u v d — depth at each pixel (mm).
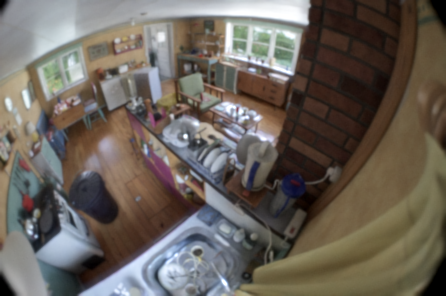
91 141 2675
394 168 173
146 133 1445
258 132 3053
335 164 579
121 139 2761
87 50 2621
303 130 634
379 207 172
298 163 730
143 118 1357
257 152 659
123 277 600
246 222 828
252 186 727
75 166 2142
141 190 1984
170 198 1937
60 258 663
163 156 1382
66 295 406
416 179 92
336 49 382
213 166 836
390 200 146
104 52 3020
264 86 3562
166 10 1941
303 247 452
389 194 157
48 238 572
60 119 2221
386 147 240
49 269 476
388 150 225
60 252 672
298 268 166
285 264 220
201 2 1449
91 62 2886
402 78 181
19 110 1051
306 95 557
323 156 611
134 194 1923
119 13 1274
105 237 1388
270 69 3594
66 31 959
